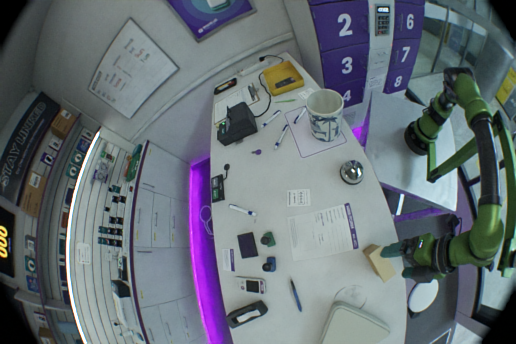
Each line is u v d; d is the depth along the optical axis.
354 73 0.704
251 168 0.587
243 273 0.426
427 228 0.658
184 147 1.689
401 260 0.237
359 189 0.387
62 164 0.568
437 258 0.077
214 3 0.500
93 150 0.965
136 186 1.124
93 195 0.873
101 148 1.073
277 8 0.586
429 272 0.082
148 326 0.517
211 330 1.004
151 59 0.700
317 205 0.428
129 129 1.188
